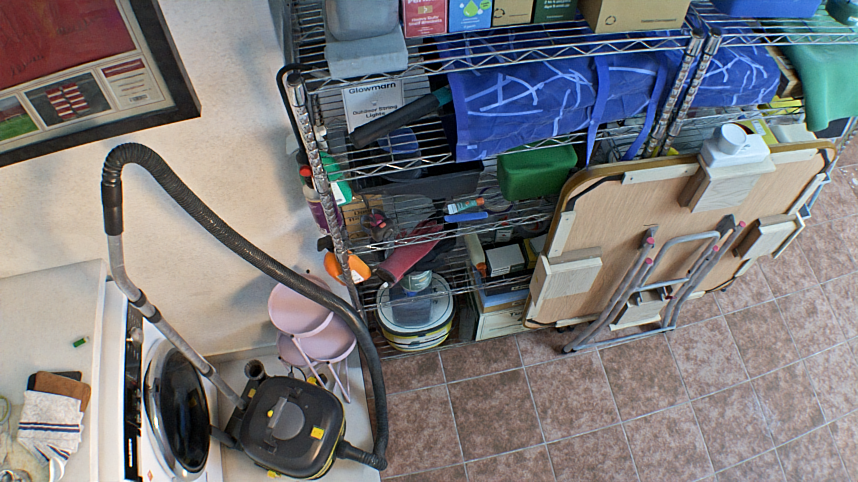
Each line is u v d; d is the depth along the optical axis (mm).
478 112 1031
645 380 2139
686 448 1973
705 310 2298
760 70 1153
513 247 1745
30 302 1361
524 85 1034
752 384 2098
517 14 973
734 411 2040
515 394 2131
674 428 2022
